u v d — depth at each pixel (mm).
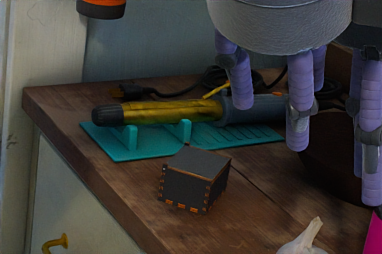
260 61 1290
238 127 1040
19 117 1101
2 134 1117
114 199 869
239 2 424
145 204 846
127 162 926
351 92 588
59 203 1055
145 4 1151
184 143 978
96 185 905
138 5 1146
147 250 813
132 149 944
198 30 1211
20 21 1049
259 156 984
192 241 794
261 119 1049
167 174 844
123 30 1150
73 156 954
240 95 545
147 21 1163
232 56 516
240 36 445
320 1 418
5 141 1109
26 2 1043
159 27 1177
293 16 422
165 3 1166
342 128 1004
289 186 923
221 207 861
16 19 1045
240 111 1028
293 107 487
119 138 962
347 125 1006
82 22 1092
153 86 1142
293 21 425
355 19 444
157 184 888
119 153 934
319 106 1101
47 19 1066
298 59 456
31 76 1086
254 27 433
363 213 889
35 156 1116
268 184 921
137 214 828
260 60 1290
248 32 439
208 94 1017
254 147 1005
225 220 838
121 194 859
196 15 1199
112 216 928
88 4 1018
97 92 1097
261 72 1250
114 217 926
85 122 998
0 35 1079
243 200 880
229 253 783
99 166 908
